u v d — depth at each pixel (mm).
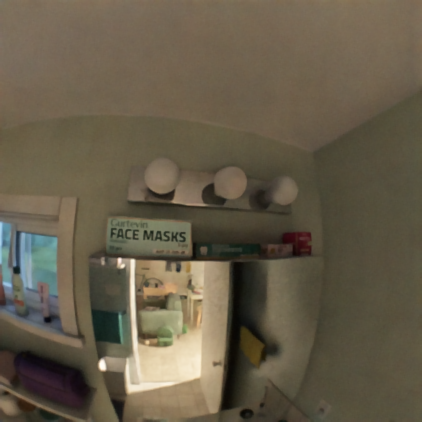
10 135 349
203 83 370
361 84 242
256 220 525
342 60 204
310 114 429
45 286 368
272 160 574
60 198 385
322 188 598
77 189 412
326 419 239
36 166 381
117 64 283
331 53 200
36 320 322
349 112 363
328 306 500
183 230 366
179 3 150
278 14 153
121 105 433
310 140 569
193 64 309
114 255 327
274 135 579
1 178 332
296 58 251
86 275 390
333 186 542
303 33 179
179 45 254
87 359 342
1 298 284
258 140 572
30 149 377
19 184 357
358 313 366
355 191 445
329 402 288
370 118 341
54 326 338
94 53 232
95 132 442
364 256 394
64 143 413
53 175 396
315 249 573
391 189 307
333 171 539
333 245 530
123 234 337
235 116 498
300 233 457
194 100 434
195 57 289
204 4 154
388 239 314
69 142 418
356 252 428
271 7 141
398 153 266
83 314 369
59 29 126
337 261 502
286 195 408
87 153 430
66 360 319
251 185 497
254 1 136
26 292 380
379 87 215
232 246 418
